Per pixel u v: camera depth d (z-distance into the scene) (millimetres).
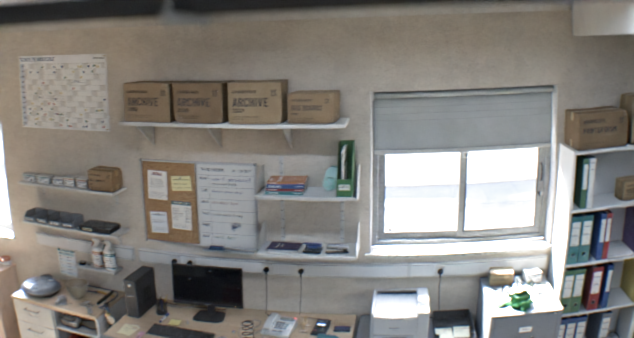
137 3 1128
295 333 3249
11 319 3940
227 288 3468
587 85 3156
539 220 3345
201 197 3742
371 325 3011
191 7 1105
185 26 3791
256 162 3666
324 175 3559
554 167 3218
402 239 3580
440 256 3333
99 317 3474
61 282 3968
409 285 3409
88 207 3970
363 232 3492
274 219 3632
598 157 3094
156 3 1118
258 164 3662
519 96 3331
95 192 3715
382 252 3469
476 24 3345
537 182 3360
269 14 3630
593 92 3145
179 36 3801
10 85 4149
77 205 3994
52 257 4059
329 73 3561
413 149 3488
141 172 3844
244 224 3669
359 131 3511
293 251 3367
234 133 3703
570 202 2864
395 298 3246
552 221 3188
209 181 3730
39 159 4078
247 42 3689
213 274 3495
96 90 3949
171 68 3812
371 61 3499
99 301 3447
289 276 3602
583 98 3162
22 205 4126
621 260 3013
